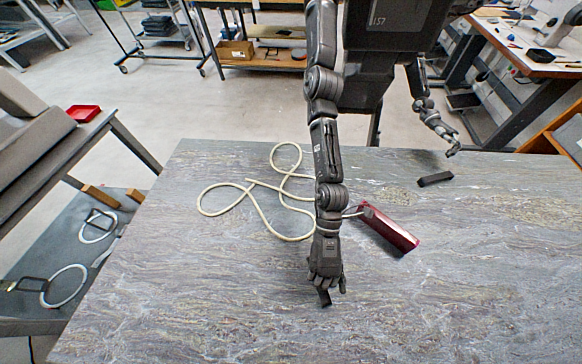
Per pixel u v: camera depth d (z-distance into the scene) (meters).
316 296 0.554
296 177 0.792
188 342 0.499
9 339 1.071
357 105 1.069
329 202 0.439
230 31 2.899
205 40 3.336
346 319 0.524
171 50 3.123
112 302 0.550
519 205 0.713
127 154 1.847
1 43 2.580
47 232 1.194
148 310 0.538
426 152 0.864
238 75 2.663
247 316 0.529
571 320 0.519
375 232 0.659
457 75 2.310
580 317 0.522
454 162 0.831
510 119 1.545
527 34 1.505
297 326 0.516
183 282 0.577
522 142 1.792
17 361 1.020
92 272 1.064
